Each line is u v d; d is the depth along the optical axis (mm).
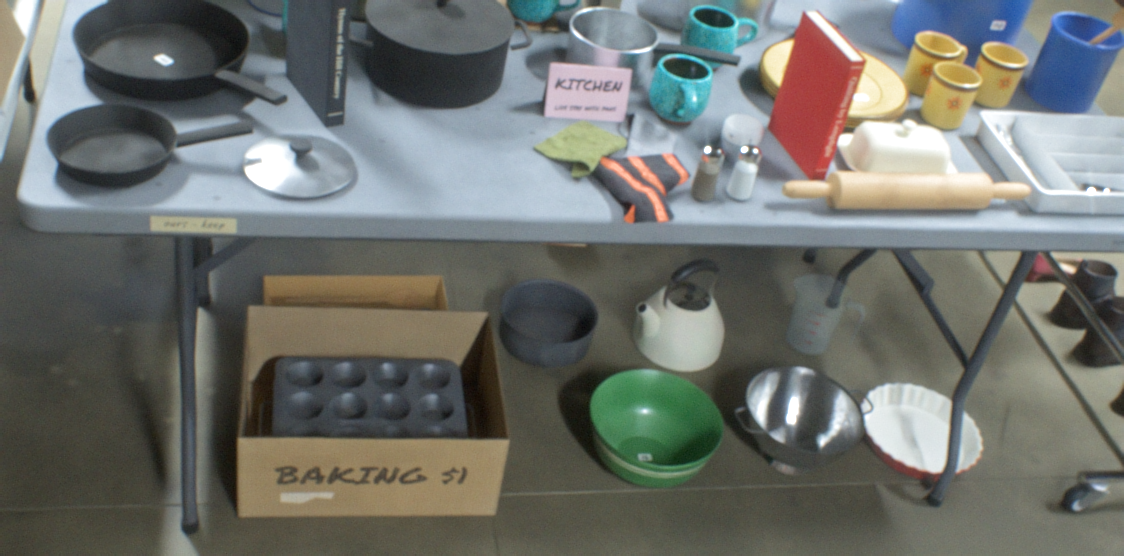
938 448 2619
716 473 2472
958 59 2259
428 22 1921
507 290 2690
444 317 2422
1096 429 2758
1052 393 2832
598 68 1970
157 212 1655
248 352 2393
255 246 2789
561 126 1972
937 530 2446
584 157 1857
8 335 2458
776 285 2983
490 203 1781
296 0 1847
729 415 2607
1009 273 3179
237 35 1979
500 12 2004
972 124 2193
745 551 2328
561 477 2398
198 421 2363
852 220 1895
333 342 2424
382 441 2133
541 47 2162
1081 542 2483
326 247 2826
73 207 1630
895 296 3024
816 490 2479
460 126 1925
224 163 1754
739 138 1935
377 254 2836
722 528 2363
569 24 2245
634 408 2521
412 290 2731
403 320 2413
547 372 2621
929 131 2021
